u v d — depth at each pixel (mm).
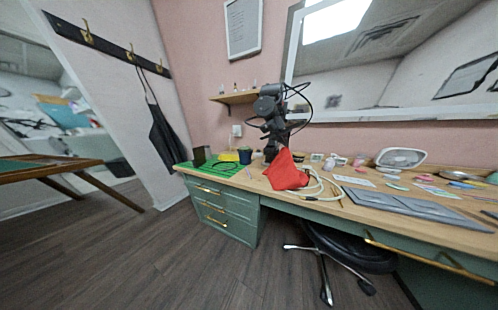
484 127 372
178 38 696
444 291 380
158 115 757
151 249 670
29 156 829
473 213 242
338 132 556
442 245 193
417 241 226
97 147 1807
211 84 742
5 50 1512
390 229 219
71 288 504
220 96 591
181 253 650
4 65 1858
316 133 601
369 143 522
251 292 496
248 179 400
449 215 223
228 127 845
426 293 419
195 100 866
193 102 884
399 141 475
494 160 393
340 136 560
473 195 311
